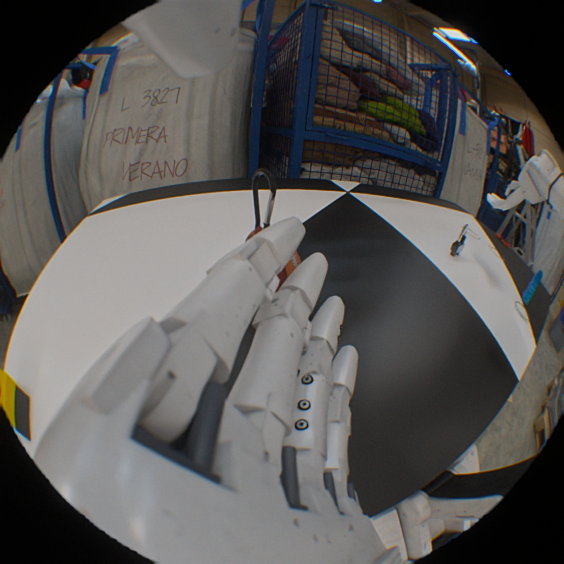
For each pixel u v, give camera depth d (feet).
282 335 0.178
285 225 0.251
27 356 0.373
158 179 2.648
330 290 0.892
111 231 1.178
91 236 1.130
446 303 0.882
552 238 3.595
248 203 1.545
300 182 2.107
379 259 1.110
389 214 1.686
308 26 1.207
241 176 3.611
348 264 1.045
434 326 0.767
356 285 0.929
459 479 0.697
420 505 0.693
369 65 1.771
